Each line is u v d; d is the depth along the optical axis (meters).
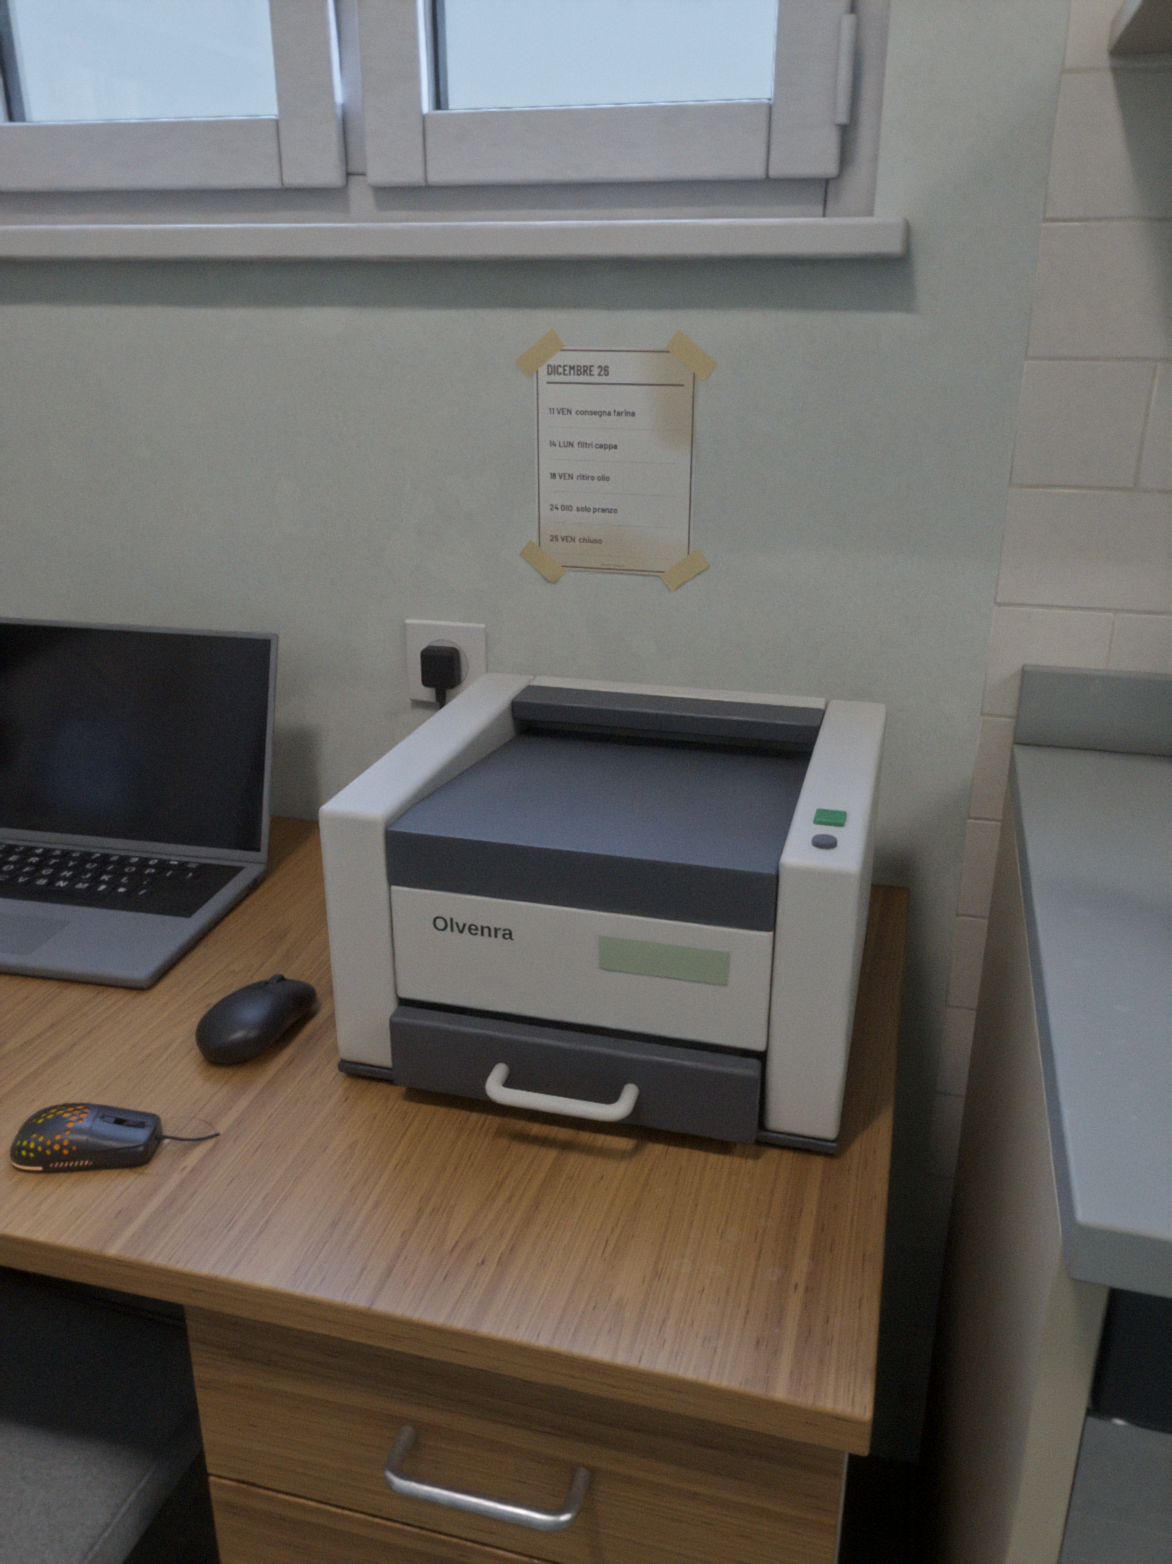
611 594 1.194
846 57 1.062
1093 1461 0.684
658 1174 0.822
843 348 1.064
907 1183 1.341
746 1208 0.792
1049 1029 0.697
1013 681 1.125
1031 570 1.088
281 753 1.355
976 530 1.088
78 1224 0.779
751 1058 0.830
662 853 0.798
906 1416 1.453
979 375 1.044
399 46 1.159
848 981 0.785
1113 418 1.029
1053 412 1.039
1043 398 1.038
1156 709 1.082
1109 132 0.961
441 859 0.830
